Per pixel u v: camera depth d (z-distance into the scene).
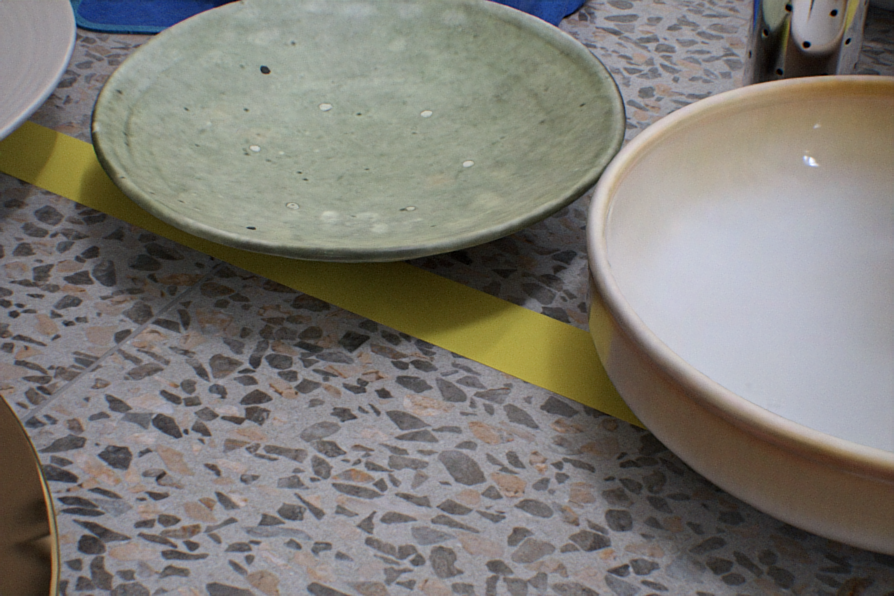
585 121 0.572
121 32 0.689
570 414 0.497
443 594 0.438
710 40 0.691
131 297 0.542
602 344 0.467
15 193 0.591
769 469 0.419
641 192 0.527
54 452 0.481
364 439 0.487
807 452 0.409
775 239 0.555
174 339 0.524
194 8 0.705
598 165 0.537
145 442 0.485
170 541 0.452
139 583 0.440
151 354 0.518
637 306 0.513
